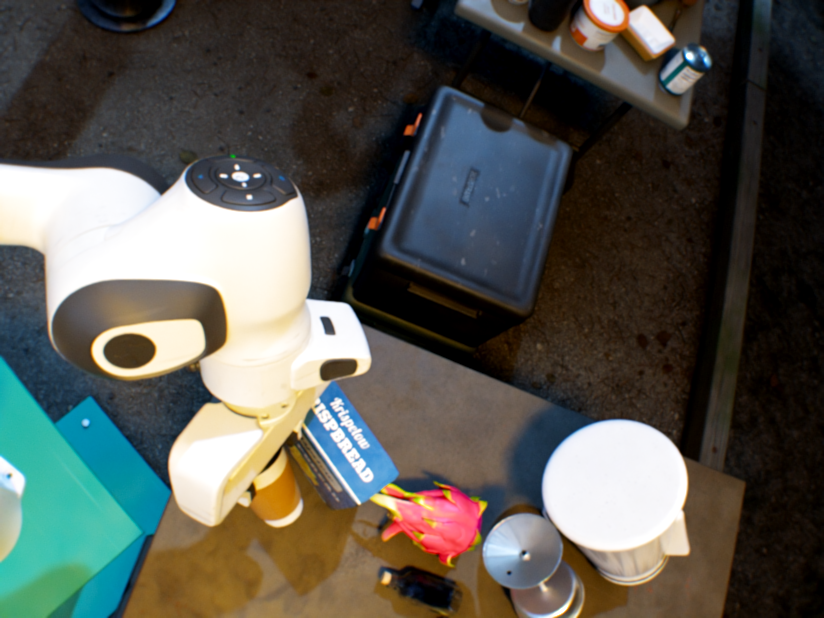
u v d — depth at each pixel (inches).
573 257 86.76
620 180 92.97
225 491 20.62
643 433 30.59
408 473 34.42
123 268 15.34
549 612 31.26
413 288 55.88
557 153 60.98
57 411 63.59
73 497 34.67
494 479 35.68
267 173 16.73
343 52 85.50
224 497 20.69
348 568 32.18
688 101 59.89
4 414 34.72
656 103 58.49
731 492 39.91
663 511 27.84
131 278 15.36
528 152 60.01
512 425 36.86
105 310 15.08
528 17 56.84
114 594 60.05
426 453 35.00
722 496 39.63
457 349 65.77
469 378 36.90
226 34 81.10
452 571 33.62
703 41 108.15
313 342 20.17
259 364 18.64
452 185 56.62
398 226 53.84
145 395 66.68
